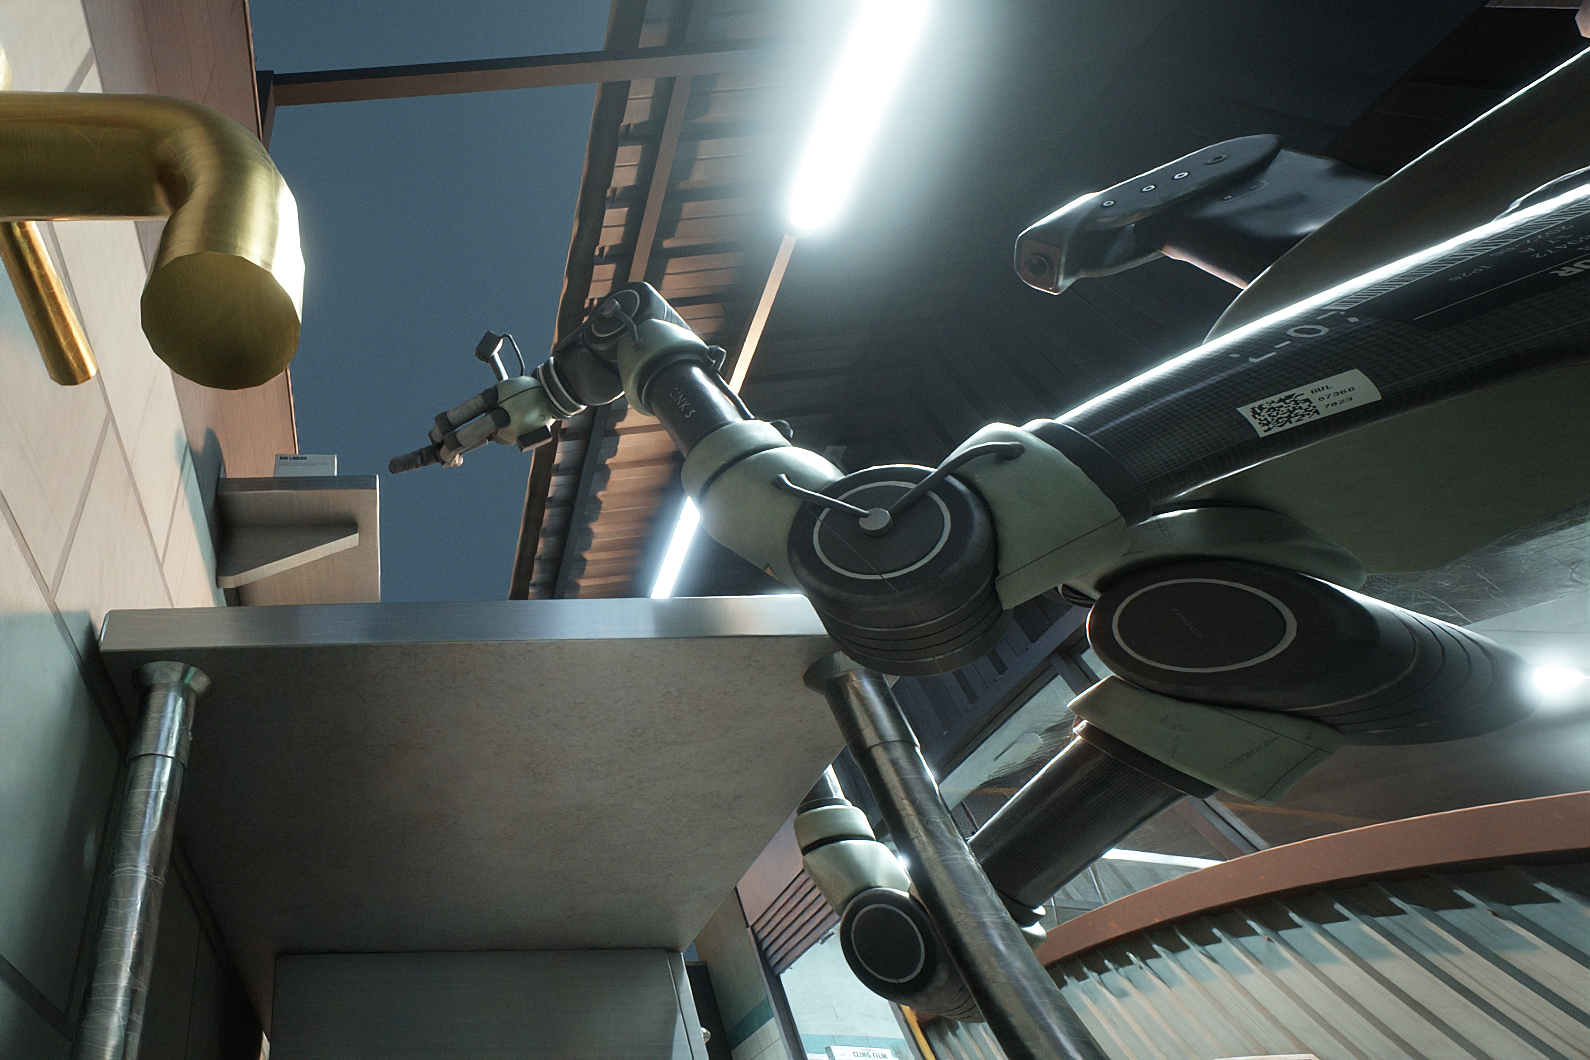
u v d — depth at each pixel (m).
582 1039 1.048
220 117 0.153
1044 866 0.782
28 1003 0.511
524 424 0.816
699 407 0.657
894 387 3.409
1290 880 2.267
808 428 3.514
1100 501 0.454
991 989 0.491
